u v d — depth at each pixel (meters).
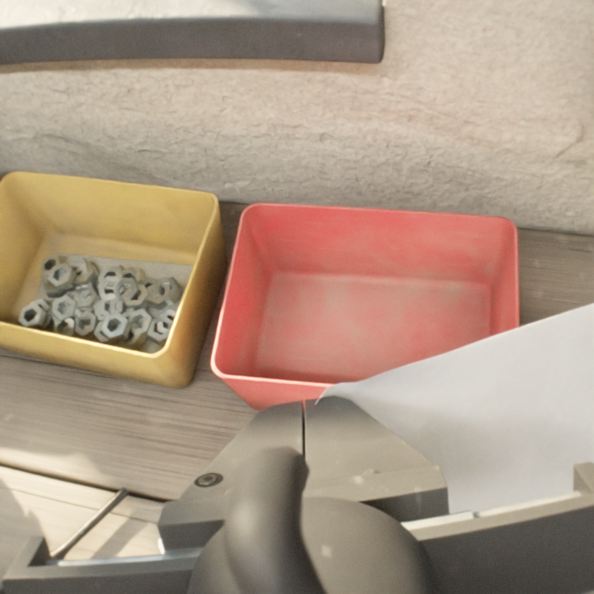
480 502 0.314
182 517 0.166
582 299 0.440
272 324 0.460
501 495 0.315
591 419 0.313
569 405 0.304
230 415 0.437
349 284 0.466
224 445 0.429
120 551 0.405
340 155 0.448
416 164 0.441
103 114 0.451
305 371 0.442
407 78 0.376
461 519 0.158
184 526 0.164
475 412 0.283
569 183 0.424
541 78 0.353
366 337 0.447
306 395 0.383
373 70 0.376
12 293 0.487
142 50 0.371
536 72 0.350
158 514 0.413
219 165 0.481
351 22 0.330
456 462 0.299
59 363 0.470
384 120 0.411
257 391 0.389
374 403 0.262
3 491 0.431
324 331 0.453
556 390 0.295
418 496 0.161
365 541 0.134
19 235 0.487
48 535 0.415
